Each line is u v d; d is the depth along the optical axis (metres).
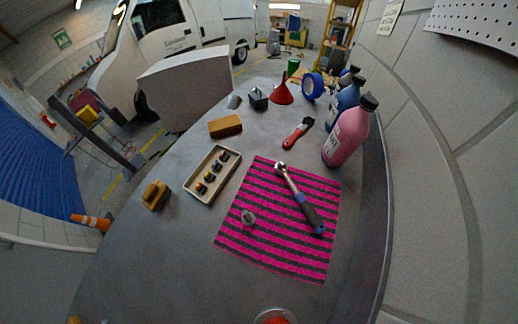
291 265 0.219
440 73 0.101
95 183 1.260
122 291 0.161
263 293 0.194
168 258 0.222
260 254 0.233
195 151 0.379
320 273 0.206
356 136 0.228
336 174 0.331
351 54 1.090
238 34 2.483
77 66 1.520
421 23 0.116
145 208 0.281
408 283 0.085
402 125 0.218
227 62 0.971
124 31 0.790
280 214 0.277
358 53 0.785
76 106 1.805
